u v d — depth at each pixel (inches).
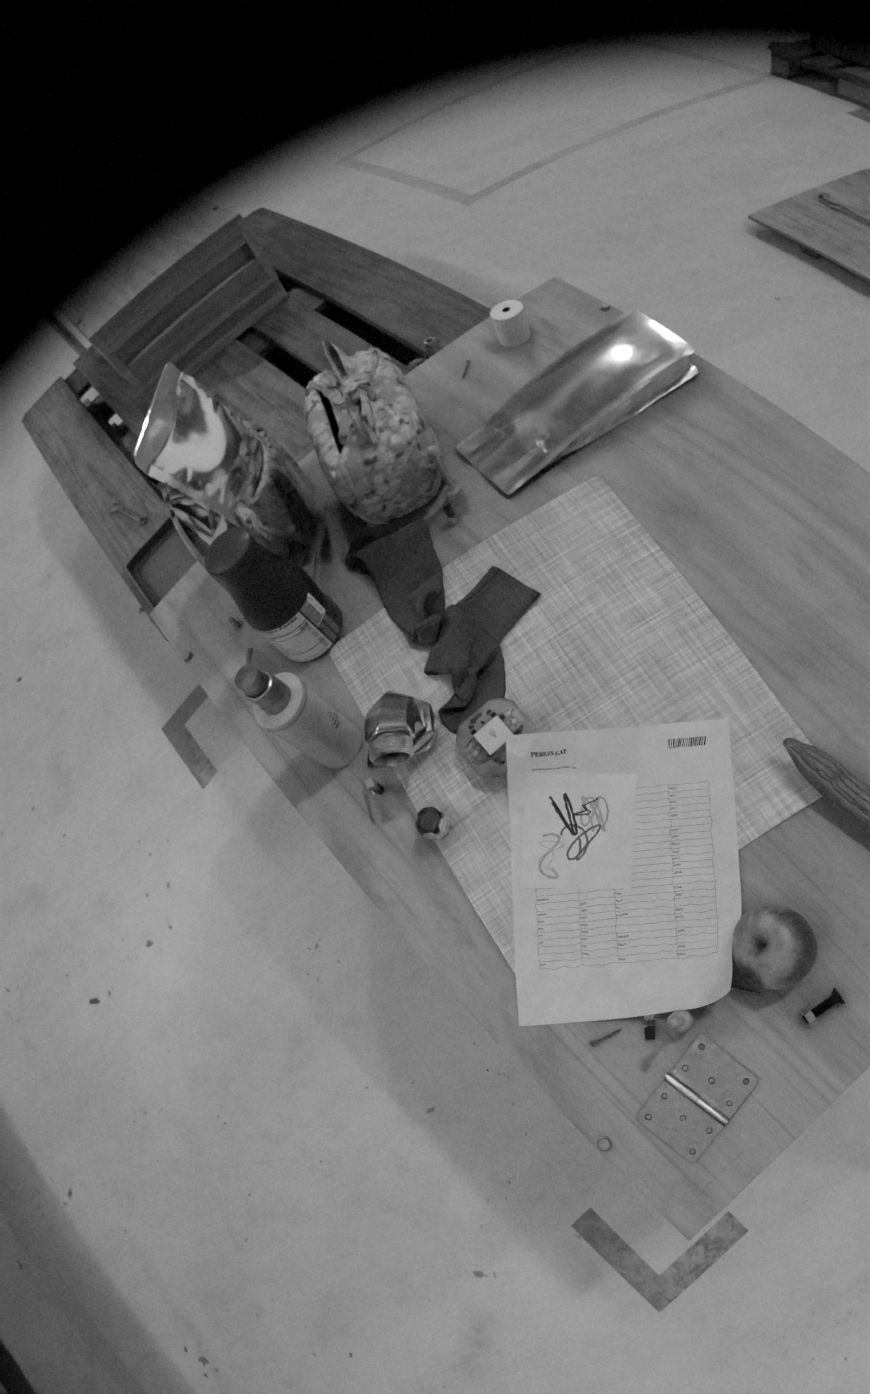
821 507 32.99
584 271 62.45
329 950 60.27
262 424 44.53
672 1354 59.09
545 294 33.65
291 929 60.36
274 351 50.77
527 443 32.48
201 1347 59.29
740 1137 32.15
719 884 32.41
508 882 32.48
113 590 61.77
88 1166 59.89
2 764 61.32
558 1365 59.12
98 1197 59.79
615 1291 59.28
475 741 32.69
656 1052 32.28
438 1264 59.44
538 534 33.00
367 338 50.62
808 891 32.43
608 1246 59.37
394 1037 60.01
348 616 33.03
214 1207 59.69
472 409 33.38
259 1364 59.23
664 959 32.33
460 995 32.42
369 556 32.41
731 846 32.43
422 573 32.93
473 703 32.64
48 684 61.53
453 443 33.31
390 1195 59.63
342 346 44.72
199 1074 60.06
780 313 61.99
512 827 32.46
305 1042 60.06
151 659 61.38
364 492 29.41
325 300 45.91
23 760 61.28
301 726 28.00
